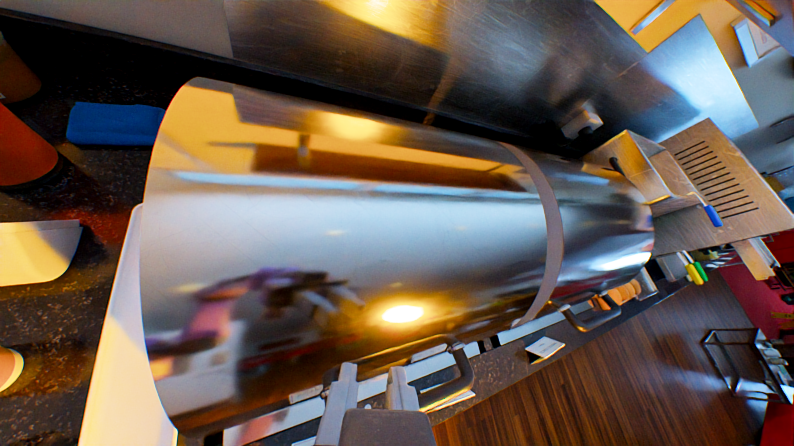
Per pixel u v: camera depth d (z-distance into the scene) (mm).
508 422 1308
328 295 182
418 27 402
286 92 447
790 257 7079
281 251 165
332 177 194
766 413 2574
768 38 561
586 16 438
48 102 302
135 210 289
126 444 216
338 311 188
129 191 304
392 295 210
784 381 2376
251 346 162
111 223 283
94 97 330
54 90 310
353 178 203
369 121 263
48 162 261
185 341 142
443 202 243
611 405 1707
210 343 149
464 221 251
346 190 196
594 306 656
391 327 219
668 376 2189
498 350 453
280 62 409
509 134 722
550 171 385
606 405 1685
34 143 244
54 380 215
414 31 407
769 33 378
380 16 375
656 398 1972
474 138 363
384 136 250
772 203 645
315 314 179
